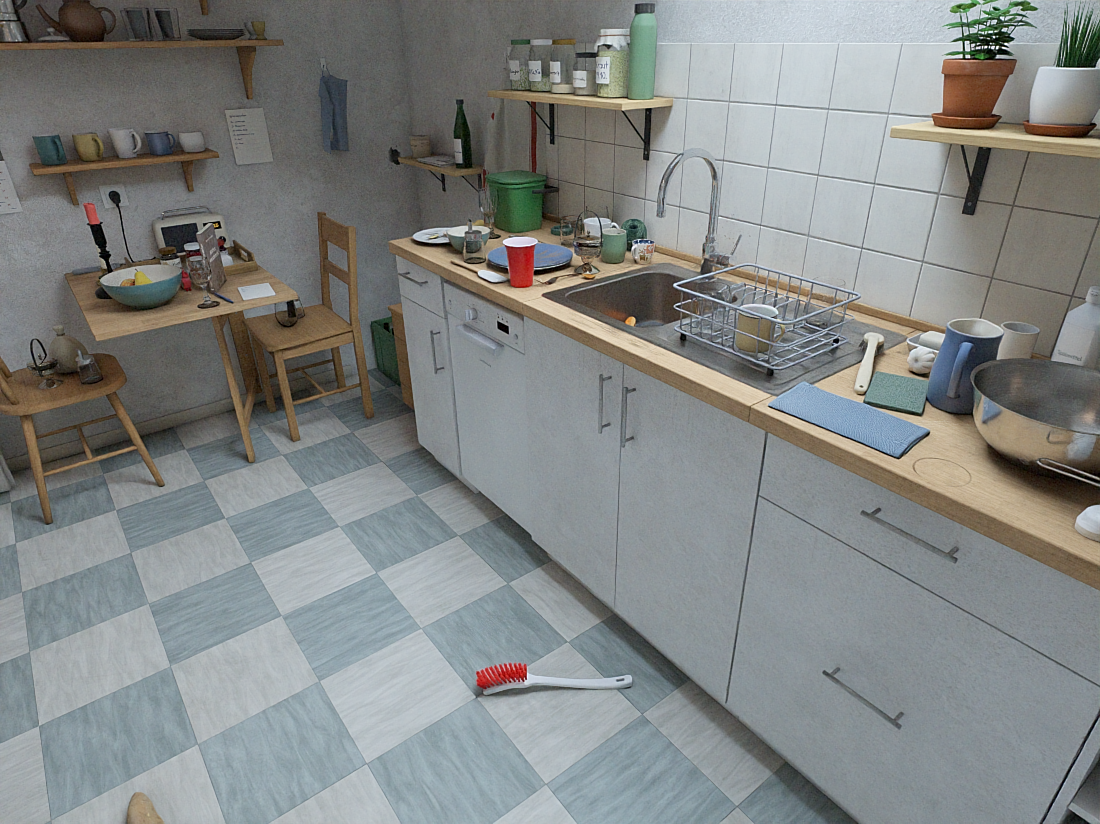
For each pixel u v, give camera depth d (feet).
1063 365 3.825
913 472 3.592
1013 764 3.635
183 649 6.466
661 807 5.097
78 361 7.963
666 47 6.437
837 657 4.390
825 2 5.182
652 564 5.695
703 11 6.034
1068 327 4.252
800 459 4.154
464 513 8.266
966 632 3.624
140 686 6.101
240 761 5.457
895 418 4.041
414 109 10.525
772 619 4.758
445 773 5.350
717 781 5.269
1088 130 3.874
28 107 7.946
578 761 5.427
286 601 7.005
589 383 5.641
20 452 9.160
